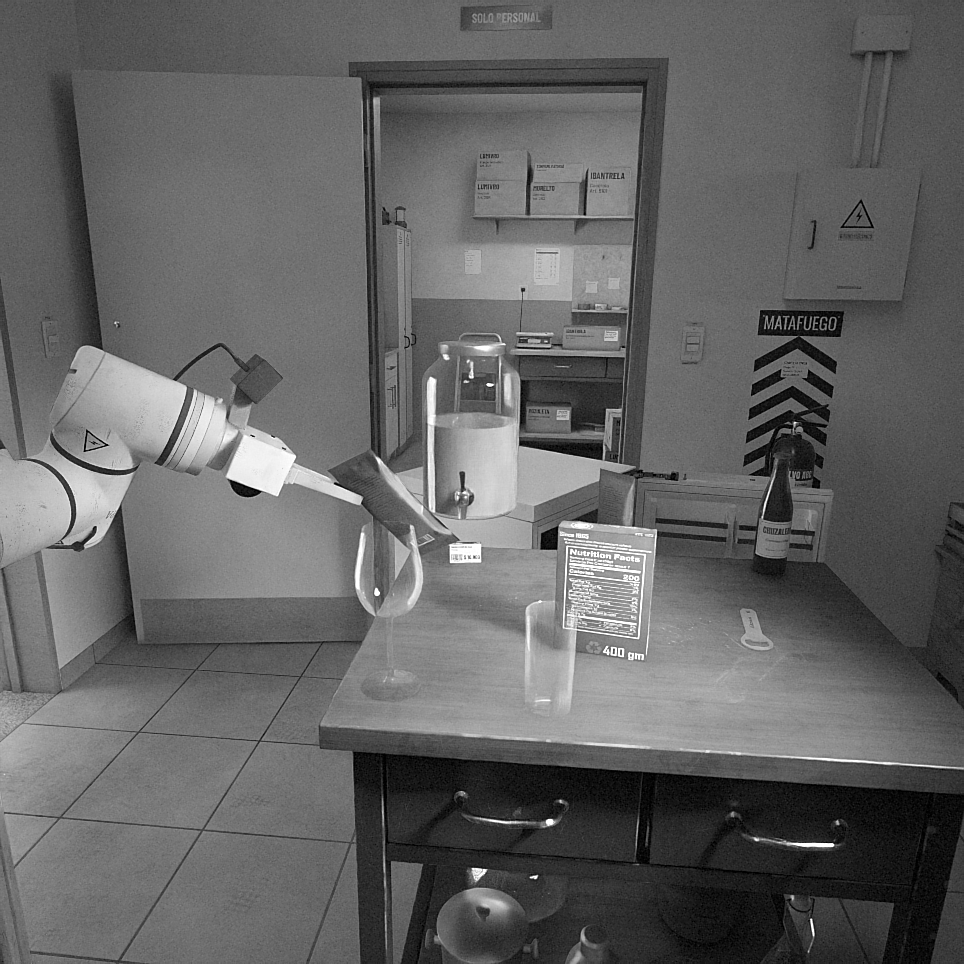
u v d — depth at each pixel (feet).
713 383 8.769
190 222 8.361
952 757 2.849
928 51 7.679
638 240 8.437
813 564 4.799
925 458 8.756
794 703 3.205
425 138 19.971
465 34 8.060
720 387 8.774
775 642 3.749
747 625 3.909
